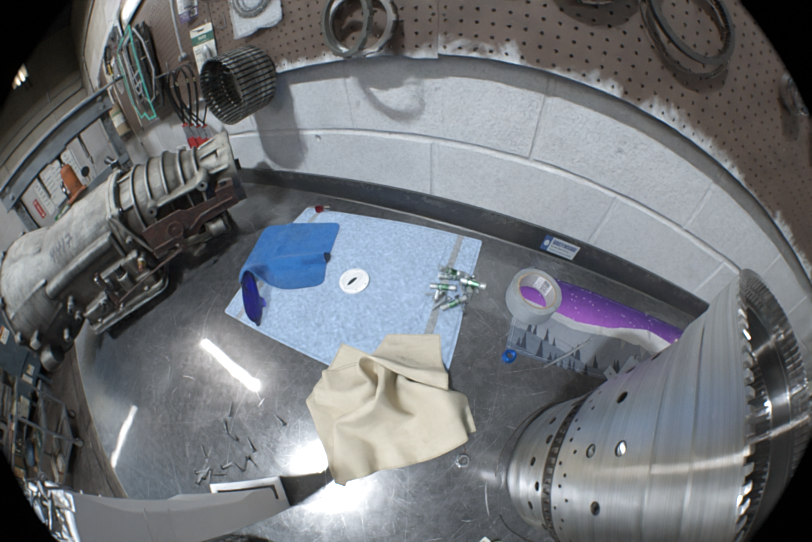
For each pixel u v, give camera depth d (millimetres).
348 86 430
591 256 485
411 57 316
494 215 539
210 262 577
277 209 702
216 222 556
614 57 169
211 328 450
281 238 603
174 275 554
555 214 471
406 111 436
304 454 311
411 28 269
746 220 158
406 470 300
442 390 339
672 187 269
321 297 493
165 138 840
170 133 787
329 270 536
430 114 423
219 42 334
